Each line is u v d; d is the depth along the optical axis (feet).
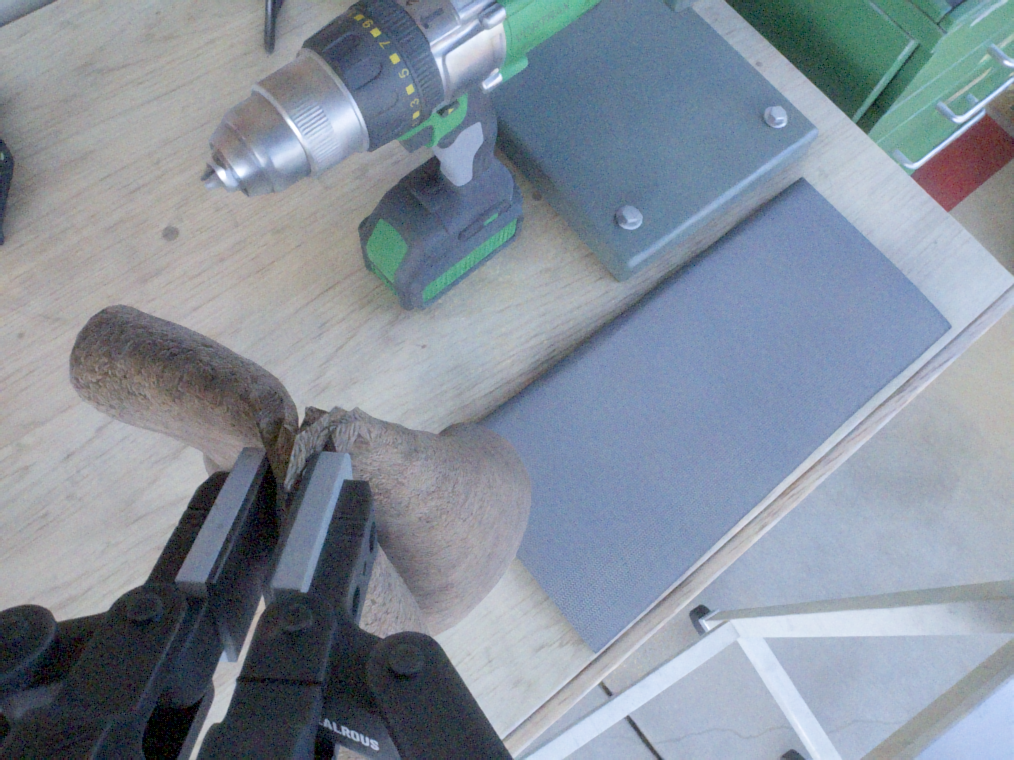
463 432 1.090
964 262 1.820
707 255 1.739
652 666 4.259
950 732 1.420
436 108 1.112
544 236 1.748
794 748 4.171
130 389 0.548
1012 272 5.356
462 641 1.437
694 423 1.607
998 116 5.839
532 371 1.633
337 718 0.367
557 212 1.757
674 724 4.165
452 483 0.687
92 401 0.569
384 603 0.586
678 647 4.306
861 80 2.147
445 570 0.830
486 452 0.882
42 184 1.690
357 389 1.588
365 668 0.351
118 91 1.789
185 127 1.770
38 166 1.704
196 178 1.726
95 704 0.328
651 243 1.651
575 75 1.790
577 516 1.511
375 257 1.555
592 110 1.759
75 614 1.396
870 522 4.646
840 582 4.506
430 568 0.806
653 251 1.656
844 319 1.715
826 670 4.327
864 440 1.646
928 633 2.244
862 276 1.753
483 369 1.626
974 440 4.889
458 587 0.922
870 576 4.532
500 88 1.759
